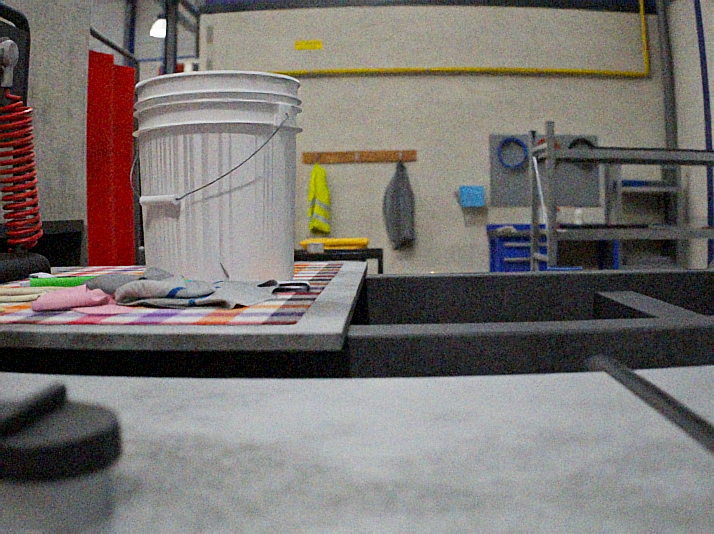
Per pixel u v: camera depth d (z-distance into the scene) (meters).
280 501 0.427
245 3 8.162
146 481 0.454
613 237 4.235
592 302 1.696
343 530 0.384
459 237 8.315
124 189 3.683
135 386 0.722
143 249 4.211
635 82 8.143
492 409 0.625
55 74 2.181
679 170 7.661
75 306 0.975
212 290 1.025
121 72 3.603
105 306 1.000
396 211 8.194
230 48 8.219
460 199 8.130
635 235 4.230
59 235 2.459
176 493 0.435
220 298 0.979
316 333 0.796
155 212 1.306
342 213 8.324
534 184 4.763
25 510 0.358
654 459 0.471
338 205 8.319
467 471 0.474
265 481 0.461
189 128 1.259
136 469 0.476
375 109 8.236
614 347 0.900
